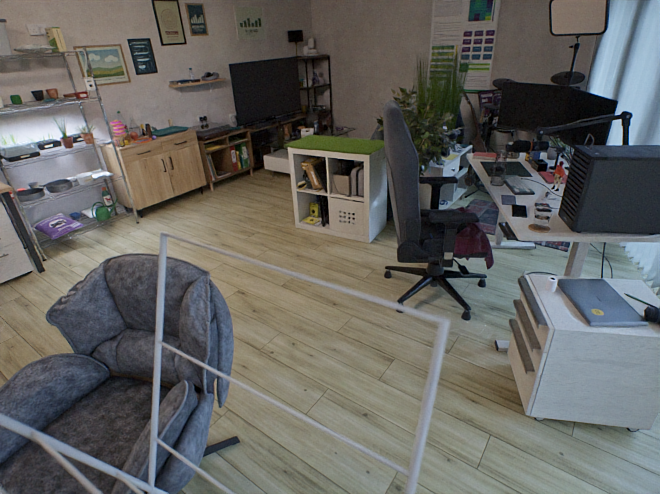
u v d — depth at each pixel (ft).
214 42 15.767
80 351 5.281
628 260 9.837
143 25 13.413
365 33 18.552
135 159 12.925
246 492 5.262
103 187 13.341
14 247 10.181
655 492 5.013
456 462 5.485
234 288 9.587
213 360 4.567
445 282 8.589
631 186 5.450
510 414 6.118
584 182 5.546
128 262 5.081
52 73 11.660
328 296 9.105
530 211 6.691
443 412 6.208
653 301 5.415
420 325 8.058
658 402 5.272
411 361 7.196
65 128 11.194
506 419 6.044
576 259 6.214
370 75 19.271
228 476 5.466
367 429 6.008
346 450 5.722
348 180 10.844
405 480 5.300
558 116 8.412
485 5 15.252
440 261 7.812
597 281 5.783
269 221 12.980
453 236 7.276
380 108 19.679
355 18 18.539
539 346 5.352
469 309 8.025
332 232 11.769
